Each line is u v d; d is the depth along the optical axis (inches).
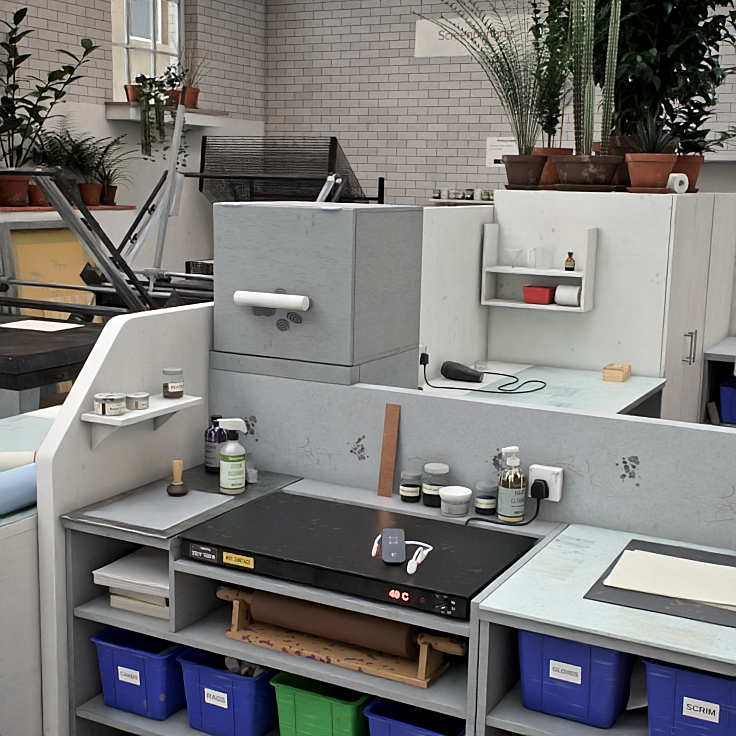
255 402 133.34
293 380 130.32
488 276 212.94
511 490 115.70
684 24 232.35
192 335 132.41
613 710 93.46
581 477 115.25
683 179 213.95
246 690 110.12
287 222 127.56
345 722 105.76
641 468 112.11
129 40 414.69
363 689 101.30
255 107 480.93
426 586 97.19
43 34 367.11
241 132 473.43
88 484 118.58
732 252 255.98
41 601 116.82
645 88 221.20
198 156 448.27
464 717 96.72
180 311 129.85
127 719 116.89
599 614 91.88
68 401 116.96
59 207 232.91
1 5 350.23
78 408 116.01
